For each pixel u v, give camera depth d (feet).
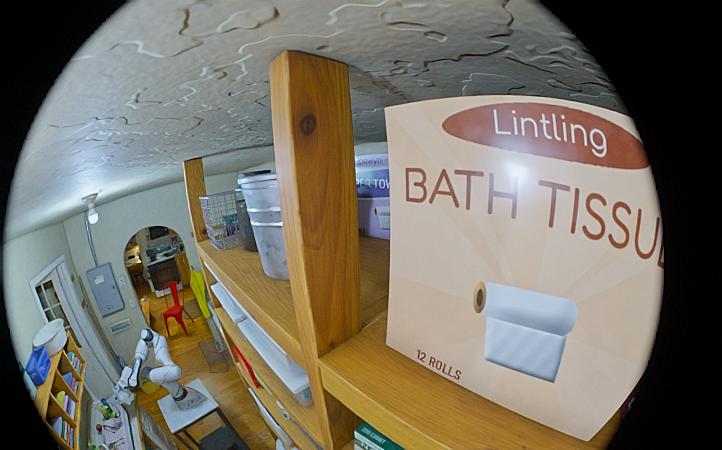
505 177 0.477
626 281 0.232
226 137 1.951
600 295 0.308
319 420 1.318
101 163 1.179
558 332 0.427
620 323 0.247
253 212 1.614
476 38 0.397
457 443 0.529
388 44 0.557
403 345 0.960
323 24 0.435
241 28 0.388
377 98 1.239
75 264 5.105
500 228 0.531
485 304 0.621
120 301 6.544
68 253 4.721
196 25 0.303
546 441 0.383
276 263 1.732
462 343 0.719
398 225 0.817
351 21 0.422
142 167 2.151
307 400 1.954
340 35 0.506
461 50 0.505
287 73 0.597
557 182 0.363
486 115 0.451
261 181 1.447
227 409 7.218
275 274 1.789
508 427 0.513
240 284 1.758
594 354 0.318
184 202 7.962
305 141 0.716
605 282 0.293
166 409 4.097
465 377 0.729
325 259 0.899
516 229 0.493
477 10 0.254
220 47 0.459
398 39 0.514
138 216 6.787
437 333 0.801
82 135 0.553
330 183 0.828
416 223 0.756
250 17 0.345
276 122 0.712
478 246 0.600
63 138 0.436
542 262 0.449
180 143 1.659
